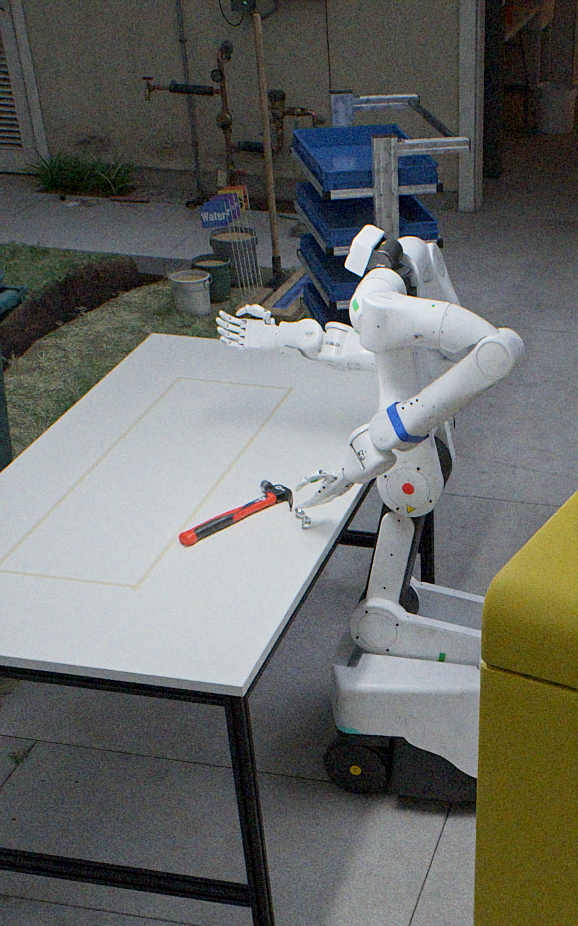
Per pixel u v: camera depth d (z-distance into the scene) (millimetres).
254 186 7986
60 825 3484
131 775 3653
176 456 3396
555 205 7976
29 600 2838
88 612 2806
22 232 7341
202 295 6353
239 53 7524
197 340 4017
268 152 6399
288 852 3422
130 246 7195
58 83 7818
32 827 3475
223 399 3681
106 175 7920
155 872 3053
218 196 6207
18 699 3918
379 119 7601
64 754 3719
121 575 2928
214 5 7393
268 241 7316
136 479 3290
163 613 2809
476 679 3383
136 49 7617
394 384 3047
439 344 2727
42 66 7776
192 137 7840
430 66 7376
